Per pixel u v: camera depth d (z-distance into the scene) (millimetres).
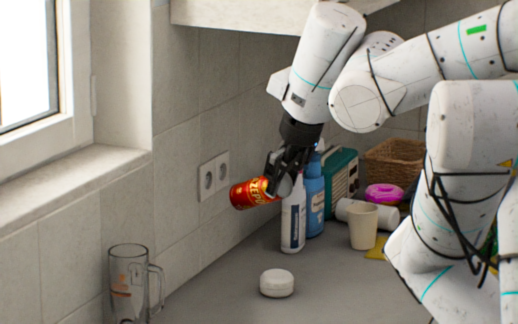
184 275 2540
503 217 1300
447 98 1308
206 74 2518
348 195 3053
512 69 1823
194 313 2388
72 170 2198
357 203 2777
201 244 2599
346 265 2652
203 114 2528
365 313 2400
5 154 2082
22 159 2132
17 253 1950
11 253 1935
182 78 2418
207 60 2514
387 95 1876
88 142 2371
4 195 2051
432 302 1641
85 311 2176
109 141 2378
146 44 2287
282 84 2073
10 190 2079
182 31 2393
